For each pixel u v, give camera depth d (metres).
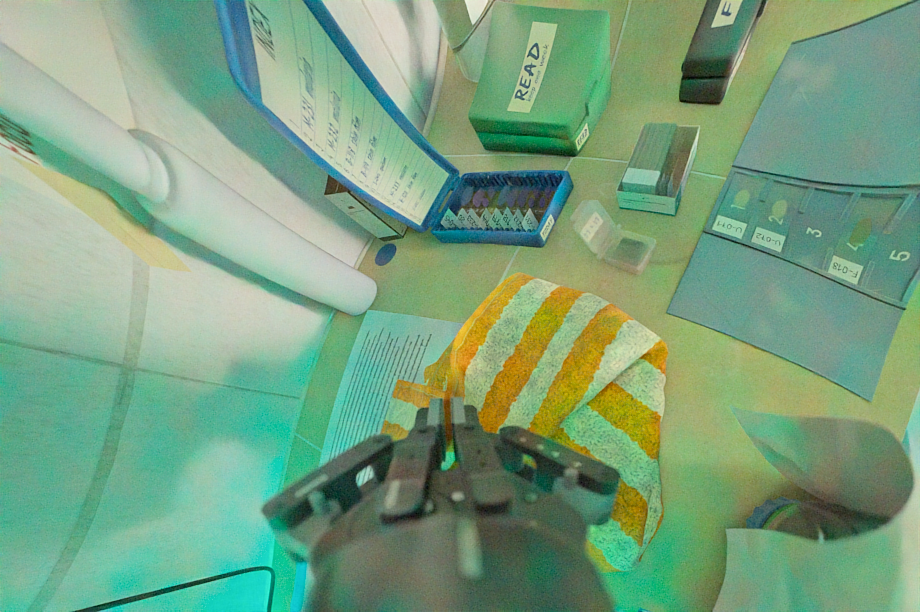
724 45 0.193
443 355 0.237
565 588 0.054
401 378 0.286
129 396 0.200
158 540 0.241
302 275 0.215
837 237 0.189
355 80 0.188
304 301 0.277
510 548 0.055
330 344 0.315
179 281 0.198
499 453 0.140
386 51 0.249
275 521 0.080
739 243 0.207
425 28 0.268
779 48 0.200
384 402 0.292
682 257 0.223
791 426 0.128
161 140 0.158
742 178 0.205
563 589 0.053
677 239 0.224
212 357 0.225
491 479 0.097
